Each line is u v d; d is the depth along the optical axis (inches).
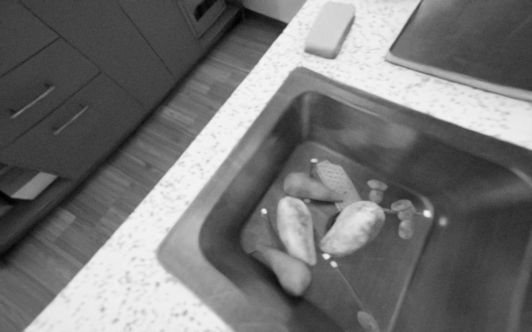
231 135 14.38
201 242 12.12
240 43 68.36
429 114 13.36
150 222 12.74
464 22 15.68
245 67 64.55
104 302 11.48
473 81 13.50
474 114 13.20
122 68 47.36
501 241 11.78
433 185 16.35
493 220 12.82
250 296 11.01
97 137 50.11
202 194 12.88
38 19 35.55
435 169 14.86
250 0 66.73
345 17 16.08
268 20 68.79
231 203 14.31
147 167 55.32
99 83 45.27
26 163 42.71
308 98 15.52
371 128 14.98
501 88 13.14
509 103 13.24
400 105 13.75
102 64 44.16
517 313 9.80
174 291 11.29
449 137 12.73
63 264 48.62
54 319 11.49
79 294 11.76
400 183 18.48
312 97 15.43
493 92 13.54
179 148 56.47
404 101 14.00
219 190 12.93
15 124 38.97
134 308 11.22
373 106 13.99
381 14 16.94
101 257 12.31
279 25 67.92
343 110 15.08
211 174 13.48
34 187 48.82
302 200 18.95
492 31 15.14
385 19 16.71
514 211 12.08
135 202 52.13
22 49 35.68
